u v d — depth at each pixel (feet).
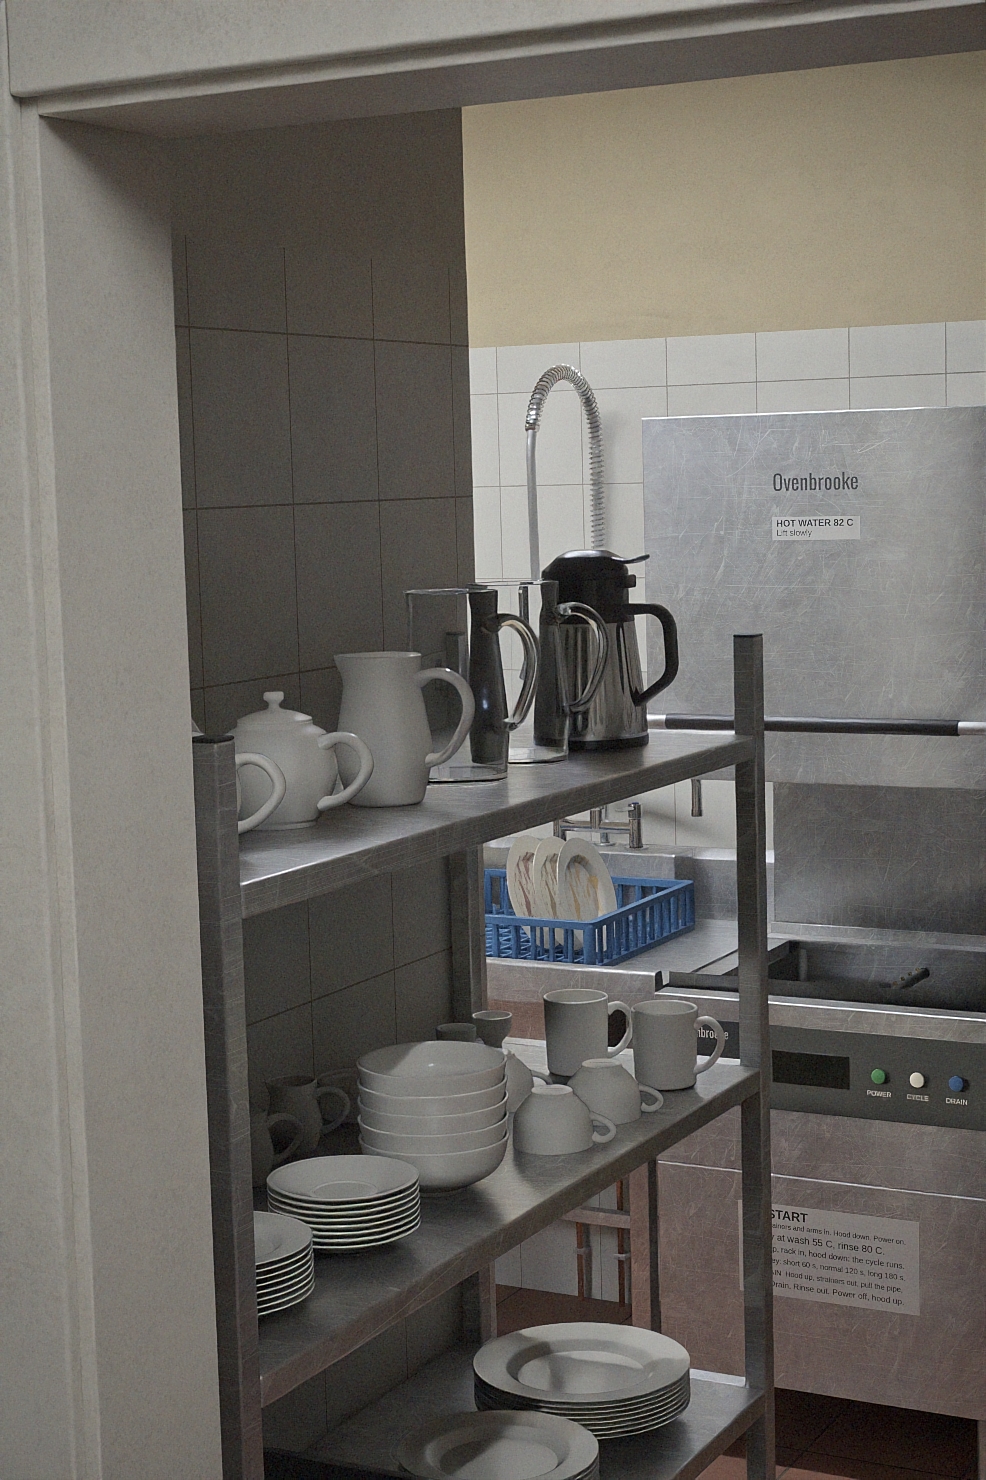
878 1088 13.937
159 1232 5.894
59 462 5.471
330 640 9.685
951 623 13.394
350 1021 9.903
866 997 14.159
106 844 5.664
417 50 4.906
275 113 5.443
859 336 15.906
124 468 5.686
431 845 7.458
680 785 16.867
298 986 9.544
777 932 16.210
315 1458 8.763
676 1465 9.373
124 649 5.705
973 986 15.661
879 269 15.796
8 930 5.597
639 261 16.581
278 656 9.352
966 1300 13.831
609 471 16.857
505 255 17.053
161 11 5.125
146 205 5.734
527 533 17.210
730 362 16.348
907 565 13.475
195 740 6.438
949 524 13.337
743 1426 9.900
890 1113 13.920
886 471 13.472
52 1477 5.719
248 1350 6.627
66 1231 5.634
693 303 16.430
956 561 13.342
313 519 9.548
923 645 13.483
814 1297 14.272
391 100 5.301
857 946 15.953
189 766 5.953
